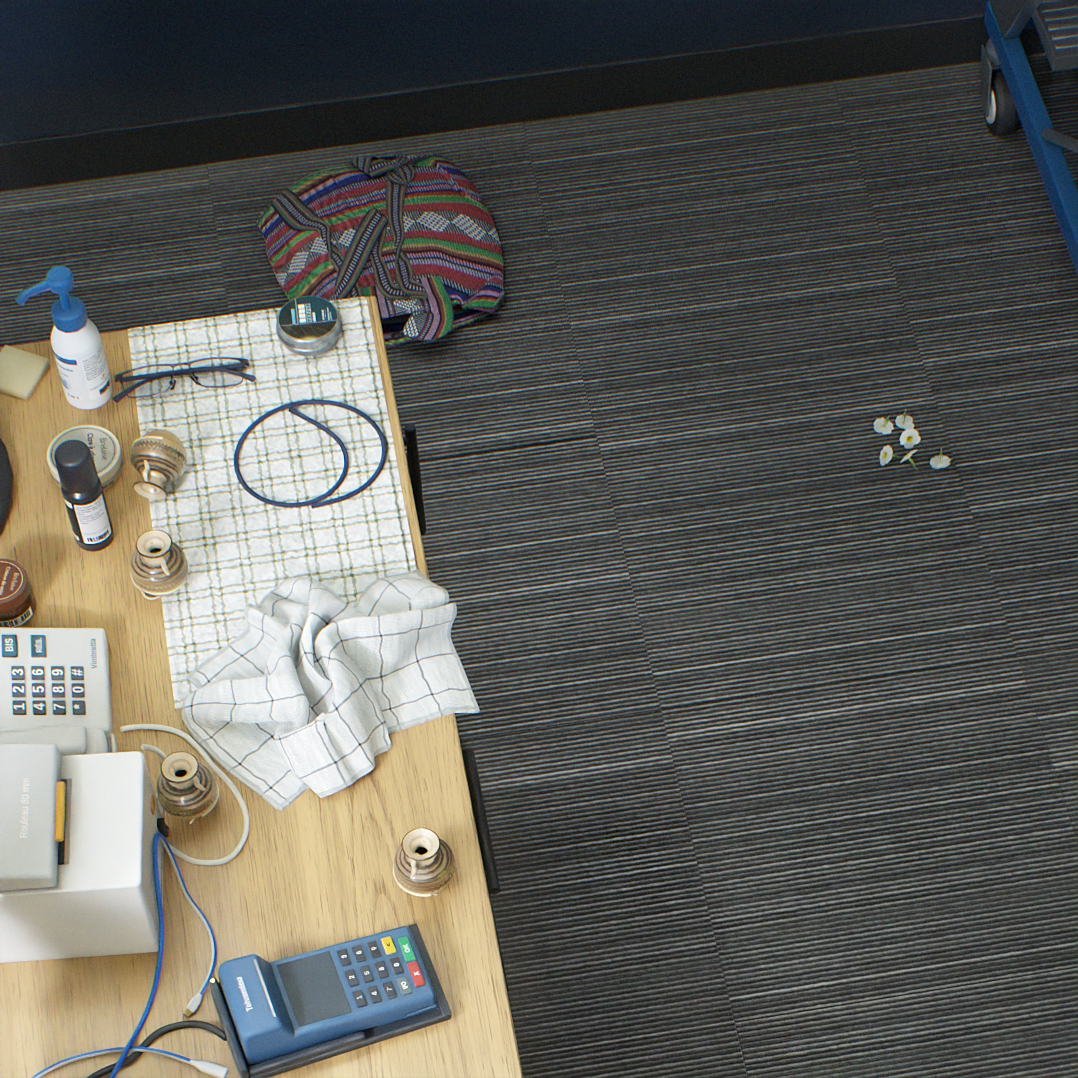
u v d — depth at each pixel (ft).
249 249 13.257
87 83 13.018
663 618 12.087
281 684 7.972
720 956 11.198
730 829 11.514
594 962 11.189
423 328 12.760
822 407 12.706
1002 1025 11.020
